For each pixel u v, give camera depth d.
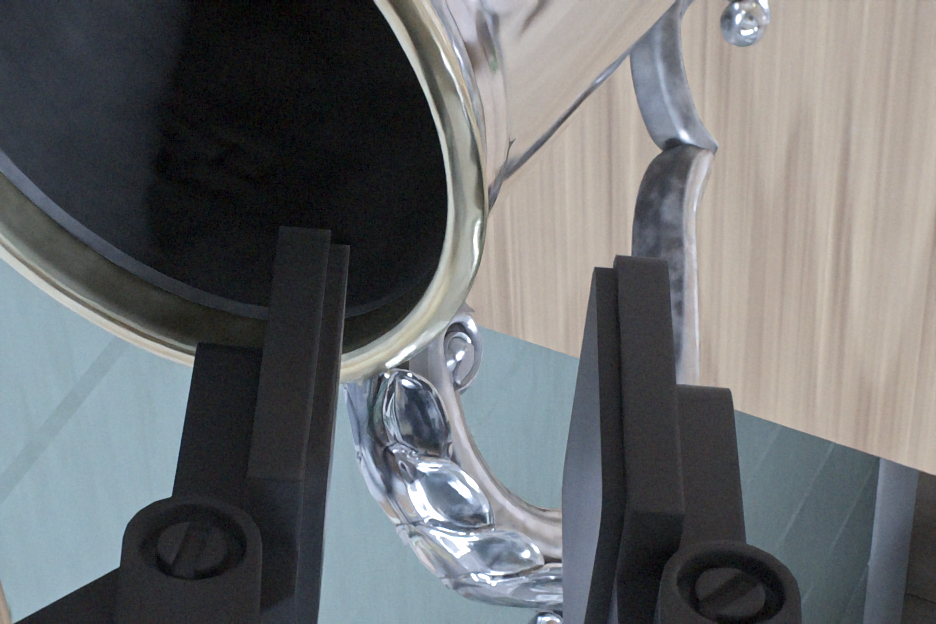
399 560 0.936
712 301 0.440
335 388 0.236
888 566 1.823
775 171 0.413
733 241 0.428
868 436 0.443
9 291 0.634
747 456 1.361
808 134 0.404
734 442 0.244
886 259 0.414
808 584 1.600
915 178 0.399
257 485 0.224
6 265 0.629
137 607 0.214
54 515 0.689
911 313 0.419
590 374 0.249
